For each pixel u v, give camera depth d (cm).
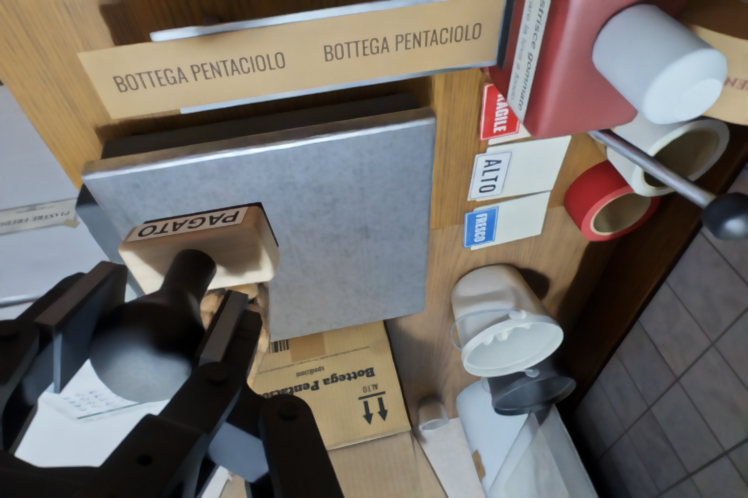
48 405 83.2
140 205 41.1
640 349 73.6
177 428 9.4
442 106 48.6
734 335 55.5
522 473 88.5
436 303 75.9
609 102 32.9
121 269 14.8
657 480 75.4
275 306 55.6
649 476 77.3
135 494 8.0
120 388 13.6
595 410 90.8
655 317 68.8
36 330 11.3
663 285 65.9
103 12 36.3
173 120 44.0
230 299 14.8
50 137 42.9
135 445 8.8
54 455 97.9
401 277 56.2
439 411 99.6
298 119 43.0
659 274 64.8
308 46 33.6
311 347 70.1
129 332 13.1
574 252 72.8
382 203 46.5
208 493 108.3
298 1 38.5
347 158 41.6
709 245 56.7
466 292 69.6
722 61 24.3
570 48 29.3
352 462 59.1
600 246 72.9
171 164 38.7
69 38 37.2
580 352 90.4
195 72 33.4
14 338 10.9
